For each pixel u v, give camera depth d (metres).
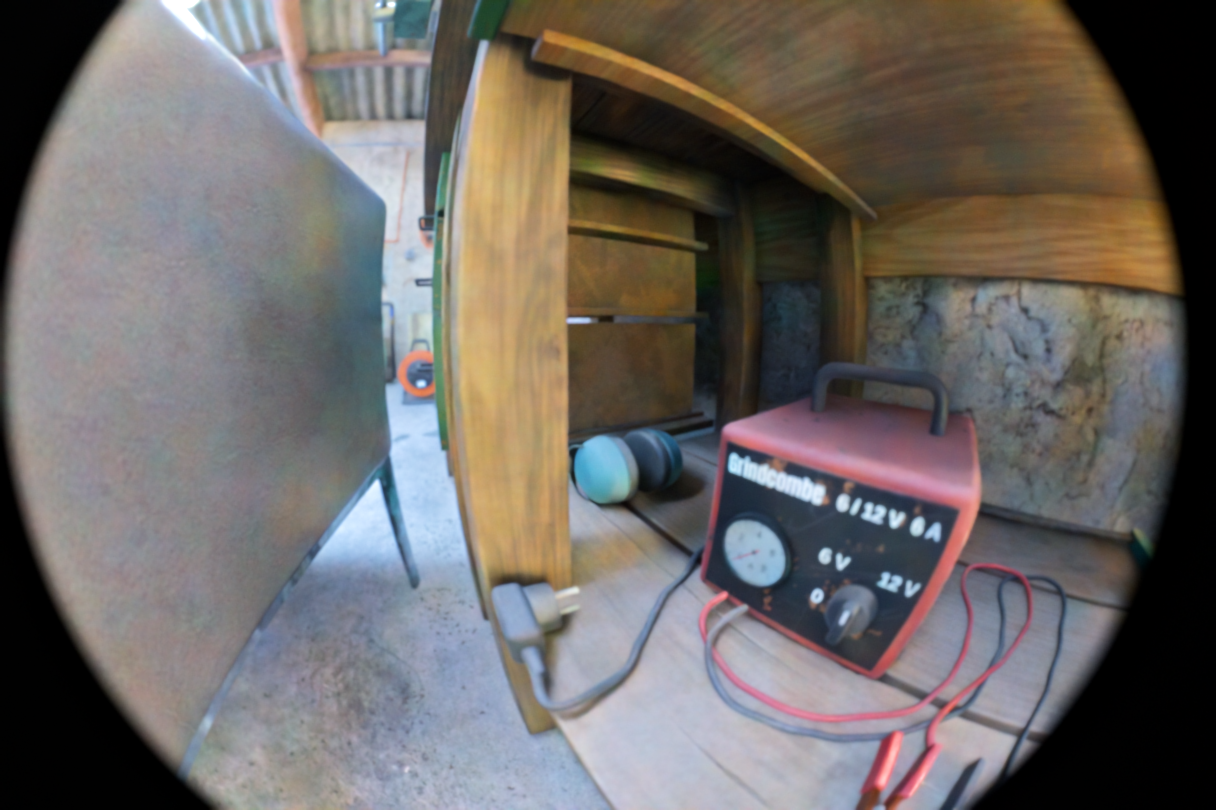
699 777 0.069
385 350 2.484
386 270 2.620
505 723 0.255
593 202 0.595
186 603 0.055
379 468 0.450
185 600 0.055
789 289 0.643
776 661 0.141
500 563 0.209
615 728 0.109
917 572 0.092
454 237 0.215
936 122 0.137
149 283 0.068
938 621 0.110
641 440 0.401
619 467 0.348
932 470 0.105
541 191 0.199
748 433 0.197
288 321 0.222
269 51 0.955
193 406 0.107
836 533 0.137
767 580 0.169
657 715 0.116
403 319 2.737
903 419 0.186
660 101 0.281
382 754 0.152
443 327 0.401
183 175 0.076
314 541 0.227
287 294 0.218
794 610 0.150
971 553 0.156
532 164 0.194
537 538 0.221
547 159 0.198
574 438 0.614
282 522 0.183
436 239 0.474
